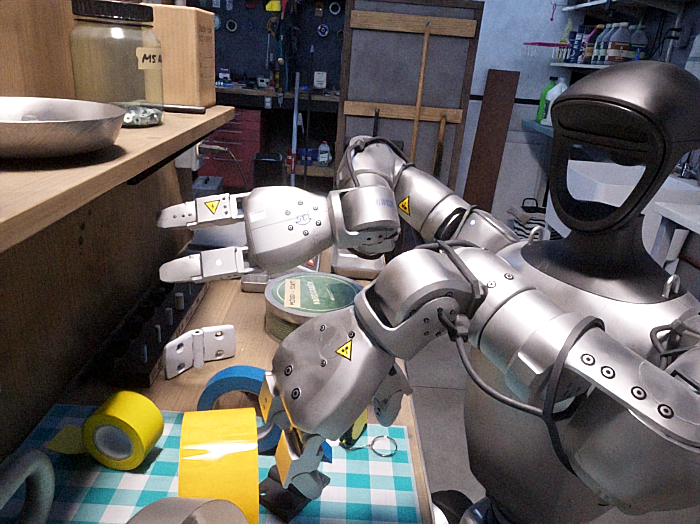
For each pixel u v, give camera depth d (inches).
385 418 17.15
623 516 65.48
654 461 10.76
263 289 36.27
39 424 22.74
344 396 13.69
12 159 14.63
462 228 24.27
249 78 205.67
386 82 108.92
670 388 11.34
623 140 17.08
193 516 10.30
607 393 11.22
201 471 15.79
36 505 17.64
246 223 20.20
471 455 24.76
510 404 12.58
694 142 16.83
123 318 31.85
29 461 16.62
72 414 23.49
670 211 68.95
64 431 22.41
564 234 103.29
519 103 150.57
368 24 104.10
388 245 22.01
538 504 21.64
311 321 15.65
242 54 203.85
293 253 19.84
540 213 146.25
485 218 23.56
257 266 20.13
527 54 145.27
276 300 30.30
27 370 21.93
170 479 20.45
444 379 90.49
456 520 28.52
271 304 29.95
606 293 18.66
